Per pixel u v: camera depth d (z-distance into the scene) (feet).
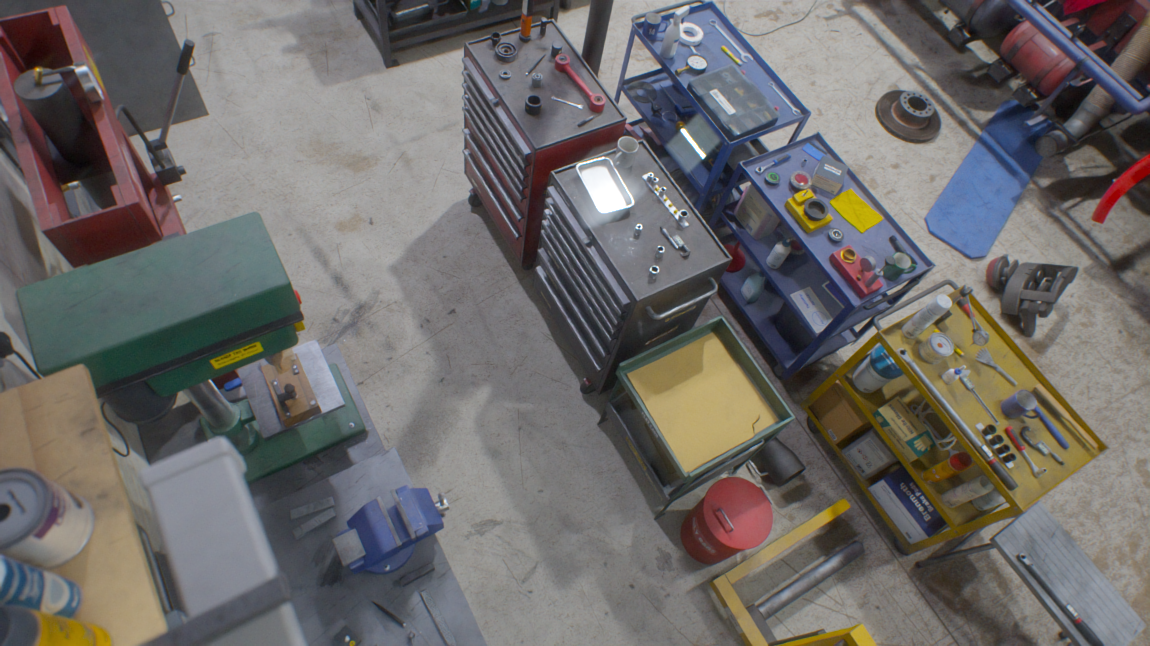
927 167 14.825
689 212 9.148
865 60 16.195
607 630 9.706
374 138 13.187
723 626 9.937
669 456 8.823
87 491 3.450
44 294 5.029
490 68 9.880
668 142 11.922
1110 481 11.879
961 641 10.289
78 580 3.265
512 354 11.479
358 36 14.369
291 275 11.608
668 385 9.297
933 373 9.079
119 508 3.434
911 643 10.179
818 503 10.990
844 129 15.024
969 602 10.577
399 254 12.077
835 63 16.001
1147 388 12.898
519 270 12.254
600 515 10.439
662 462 10.224
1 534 2.960
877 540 10.838
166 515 2.366
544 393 11.234
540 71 9.986
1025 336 13.078
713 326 9.763
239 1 14.378
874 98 15.621
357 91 13.673
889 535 10.902
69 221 5.473
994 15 14.208
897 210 14.131
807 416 11.679
